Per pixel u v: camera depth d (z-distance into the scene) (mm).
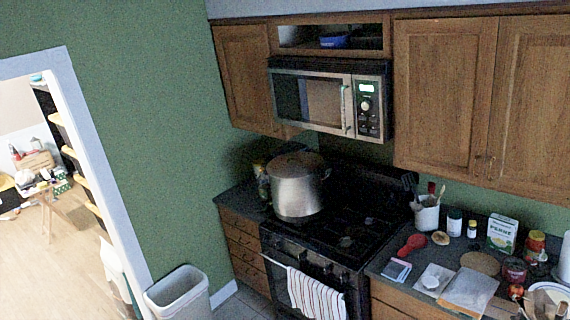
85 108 2086
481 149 1628
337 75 1910
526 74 1402
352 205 2492
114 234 2439
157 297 2658
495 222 1932
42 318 3266
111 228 2429
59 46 1937
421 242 2113
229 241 3017
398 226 2259
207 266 2992
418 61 1663
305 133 2821
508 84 1456
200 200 2809
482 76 1508
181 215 2713
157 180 2517
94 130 2144
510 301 1696
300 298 2304
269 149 3199
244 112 2672
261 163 2996
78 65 2033
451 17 1512
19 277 3819
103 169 2226
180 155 2606
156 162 2485
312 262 2200
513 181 1591
